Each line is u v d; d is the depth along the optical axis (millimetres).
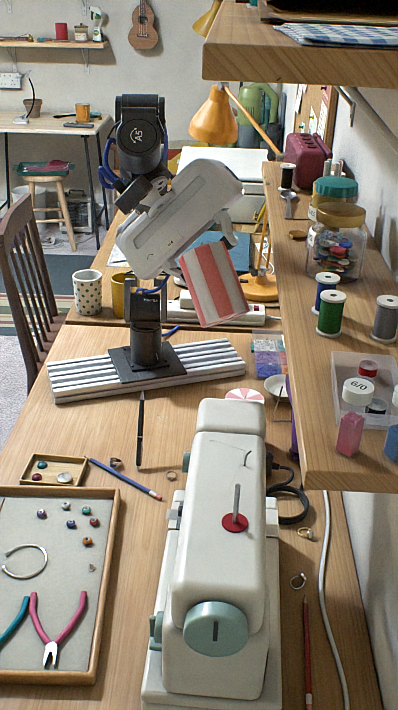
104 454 1175
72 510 1042
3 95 3994
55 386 1305
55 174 3742
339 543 1007
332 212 786
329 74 364
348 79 365
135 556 974
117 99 924
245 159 2374
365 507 935
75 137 4107
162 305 1297
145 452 1184
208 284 868
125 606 896
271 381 1363
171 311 1602
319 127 1479
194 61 3846
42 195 4114
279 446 1210
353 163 1144
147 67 3876
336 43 363
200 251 871
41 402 1308
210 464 772
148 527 1025
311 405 587
